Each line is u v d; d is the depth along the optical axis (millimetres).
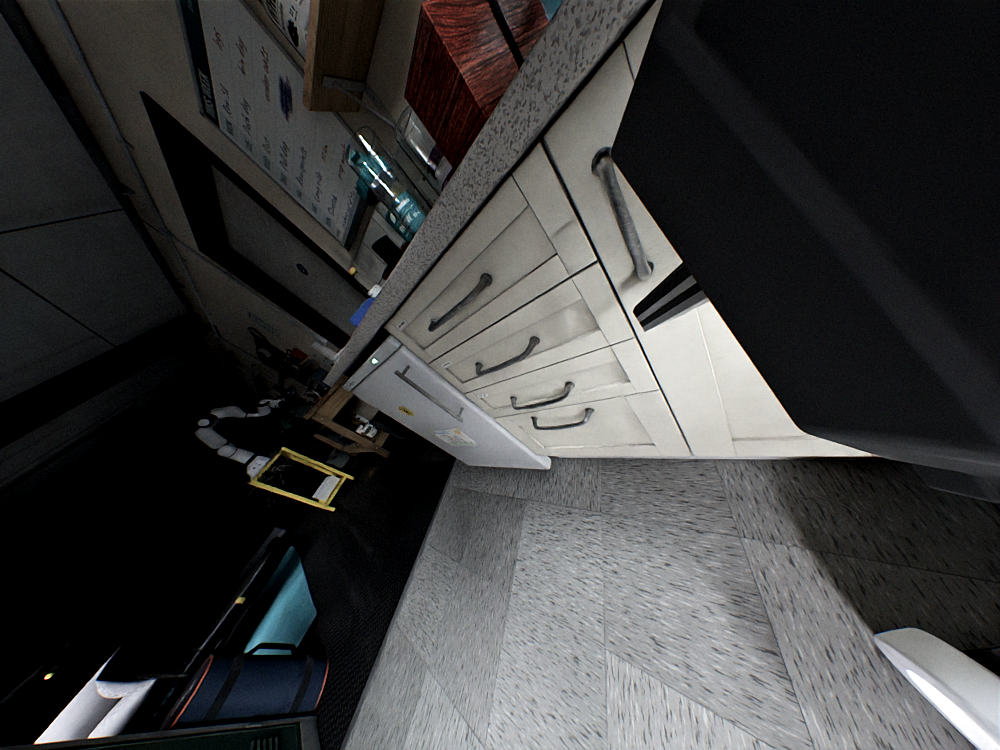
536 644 605
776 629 399
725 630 431
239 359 3101
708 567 492
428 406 762
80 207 1208
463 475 1285
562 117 193
